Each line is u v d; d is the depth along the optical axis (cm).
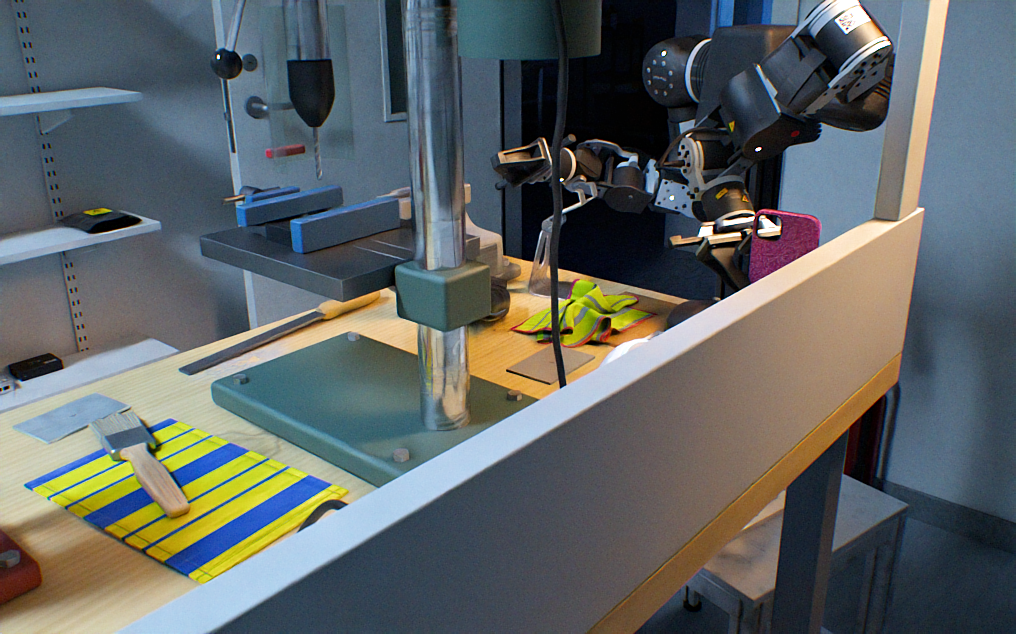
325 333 110.6
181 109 229.9
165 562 67.1
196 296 245.2
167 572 66.2
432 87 70.0
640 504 61.3
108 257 223.8
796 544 111.3
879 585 153.6
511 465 48.5
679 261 436.0
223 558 67.2
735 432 71.2
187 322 244.8
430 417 80.5
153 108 224.2
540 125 652.9
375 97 245.8
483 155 279.3
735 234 107.0
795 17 213.2
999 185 195.2
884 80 115.8
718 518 72.5
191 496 75.4
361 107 243.4
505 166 135.1
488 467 47.1
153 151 226.7
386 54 244.4
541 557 53.0
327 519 42.6
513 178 140.3
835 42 98.0
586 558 57.2
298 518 72.1
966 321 207.4
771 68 102.7
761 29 123.5
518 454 48.8
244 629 36.6
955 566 209.6
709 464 68.7
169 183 231.9
